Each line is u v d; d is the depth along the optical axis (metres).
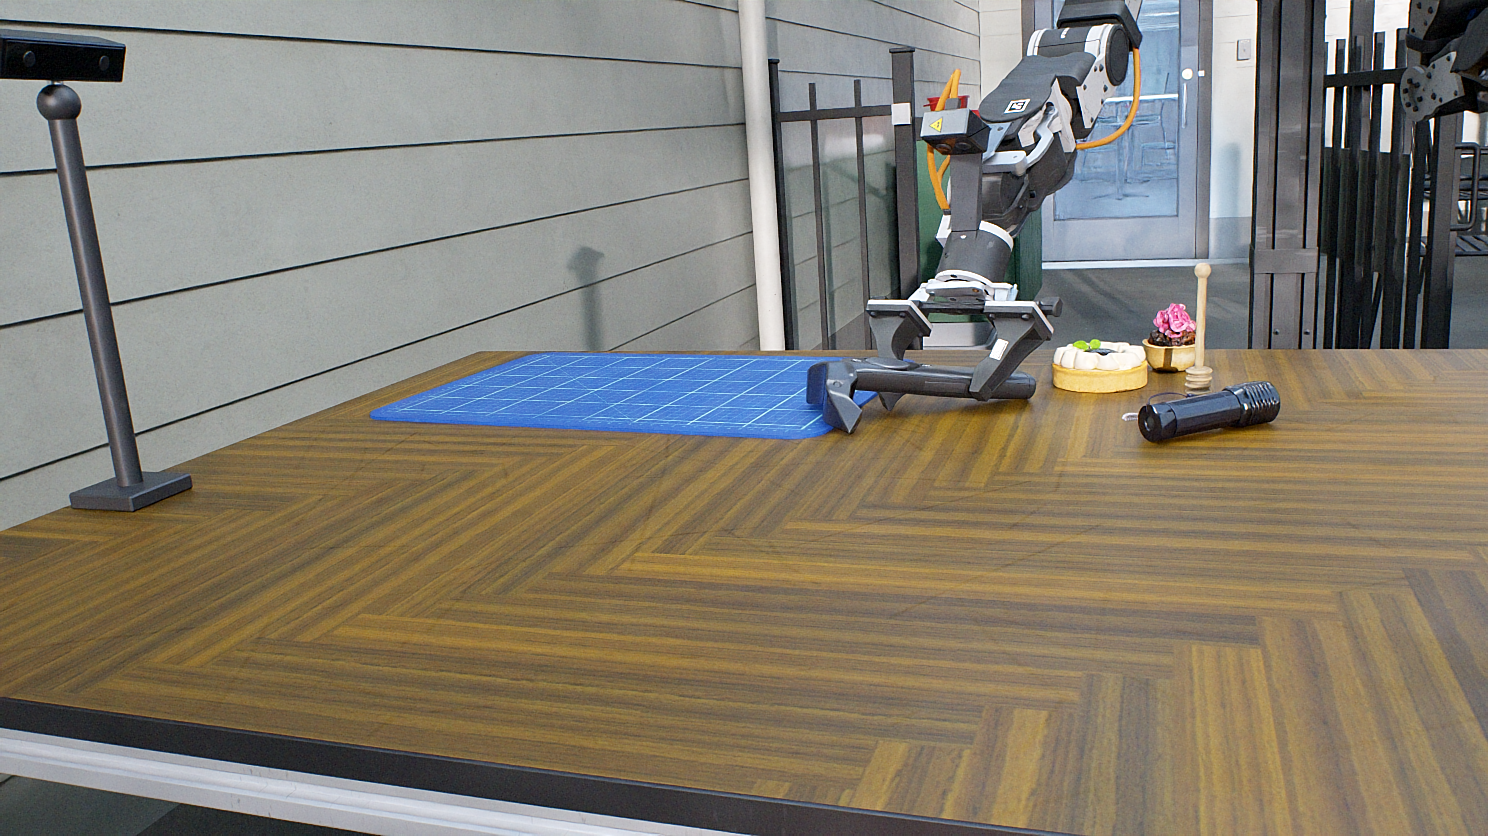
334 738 0.500
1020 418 0.941
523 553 0.710
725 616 0.599
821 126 3.970
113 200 1.282
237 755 0.518
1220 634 0.541
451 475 0.889
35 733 0.574
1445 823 0.390
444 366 1.329
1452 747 0.435
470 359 1.362
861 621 0.582
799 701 0.506
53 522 0.836
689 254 2.873
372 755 0.493
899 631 0.568
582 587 0.651
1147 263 7.235
